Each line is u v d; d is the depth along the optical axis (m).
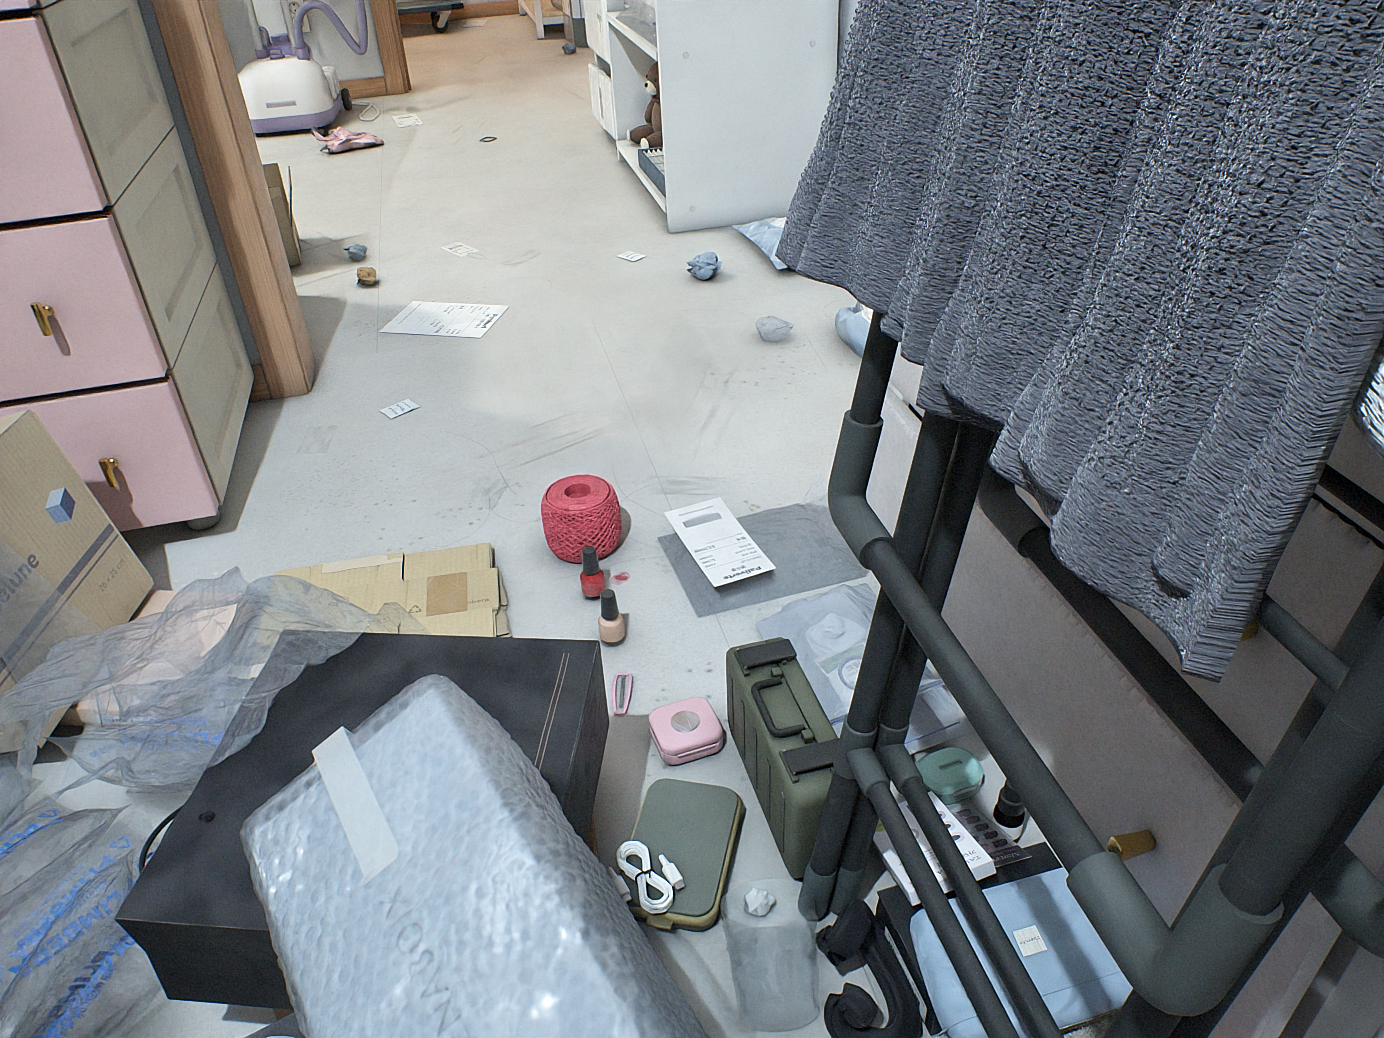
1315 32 0.269
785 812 0.849
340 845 0.584
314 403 1.685
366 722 0.808
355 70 3.613
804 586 1.229
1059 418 0.382
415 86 3.783
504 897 0.524
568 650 0.867
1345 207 0.268
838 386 1.649
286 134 3.262
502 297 2.026
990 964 0.723
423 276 2.143
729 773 0.995
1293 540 0.558
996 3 0.395
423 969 0.516
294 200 2.648
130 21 1.306
